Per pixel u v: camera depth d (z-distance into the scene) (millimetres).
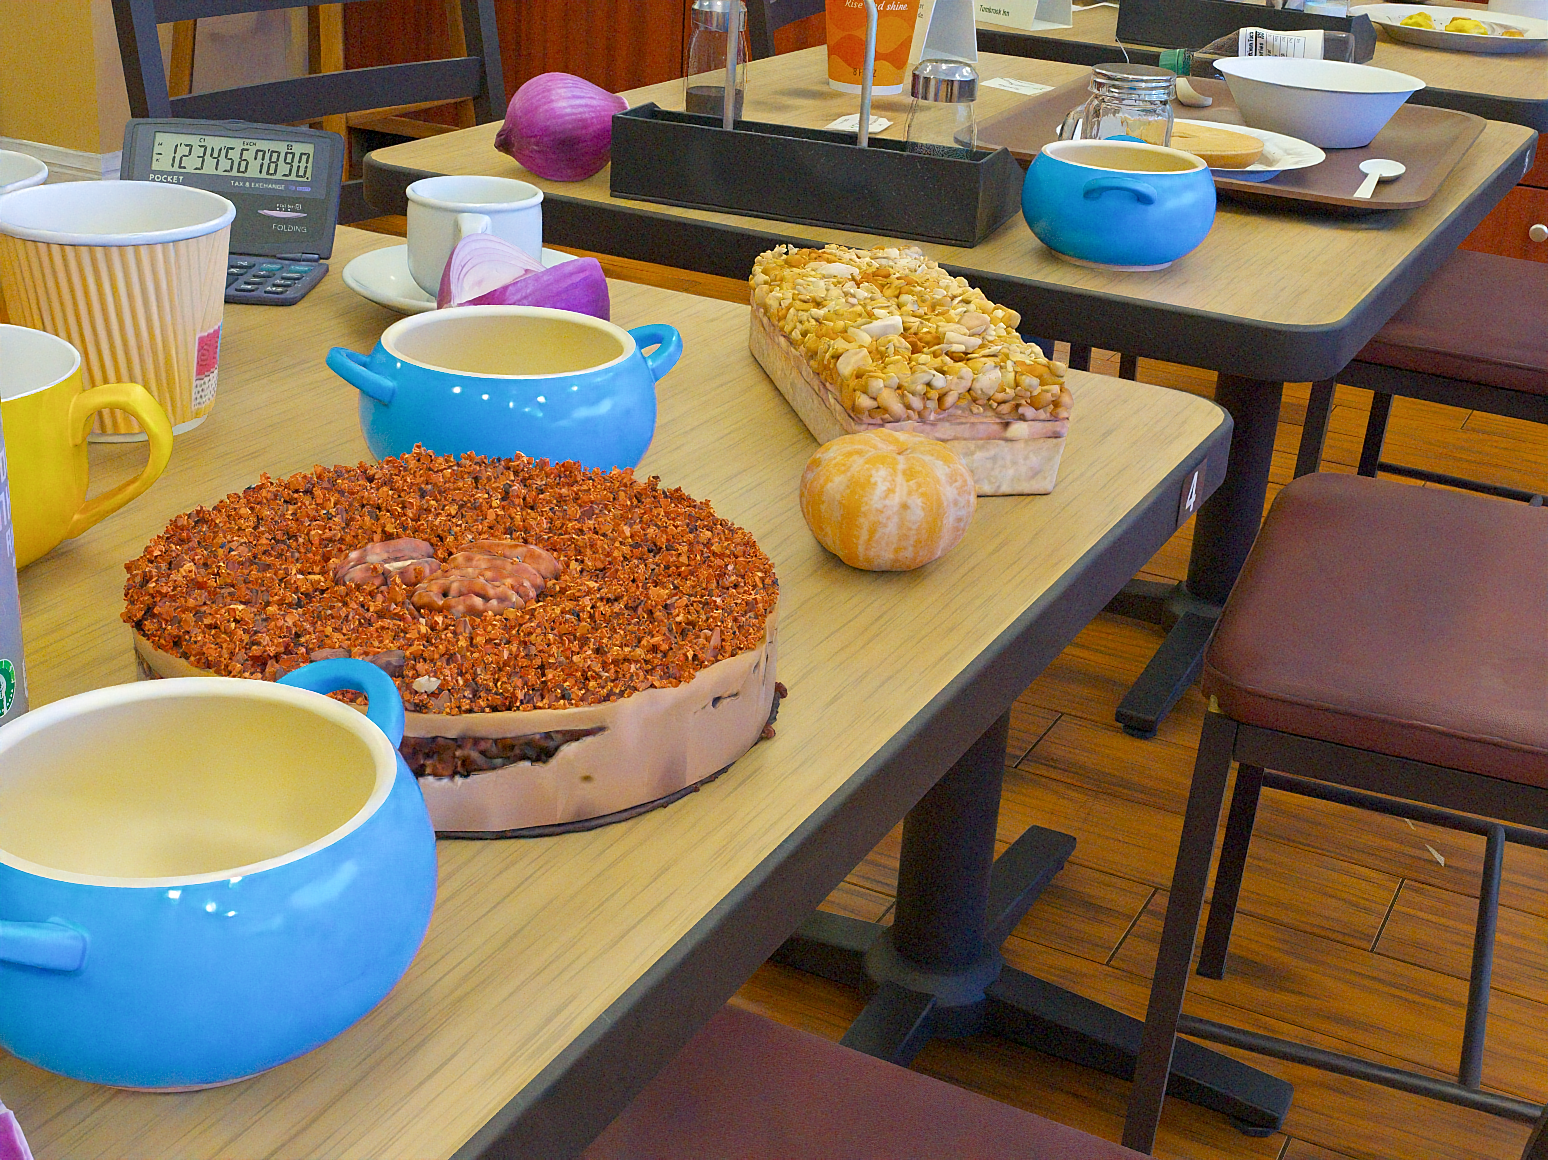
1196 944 1844
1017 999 1653
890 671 612
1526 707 1226
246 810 474
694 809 528
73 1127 397
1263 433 2328
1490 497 3022
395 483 621
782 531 713
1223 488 2357
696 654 529
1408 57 1957
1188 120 1437
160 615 525
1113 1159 809
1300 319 1021
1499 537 1489
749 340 909
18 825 448
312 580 553
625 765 514
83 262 715
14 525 610
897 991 1651
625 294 989
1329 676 1257
